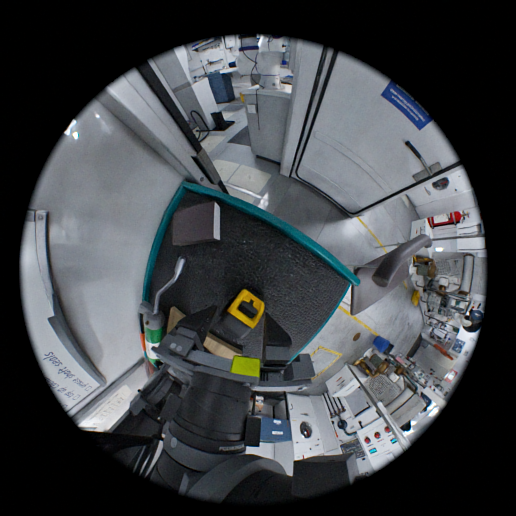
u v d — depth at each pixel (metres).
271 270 0.182
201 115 0.625
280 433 0.498
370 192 0.500
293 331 0.189
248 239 0.181
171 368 0.133
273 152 0.830
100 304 0.087
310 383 0.053
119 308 0.141
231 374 0.054
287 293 0.183
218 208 0.172
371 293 0.620
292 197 1.049
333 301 0.174
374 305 1.030
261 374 0.079
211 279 0.195
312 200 1.024
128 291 0.163
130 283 0.165
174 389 0.088
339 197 0.845
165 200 0.164
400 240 0.841
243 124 0.934
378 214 0.887
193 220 0.161
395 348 0.977
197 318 0.106
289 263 0.178
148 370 0.307
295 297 0.182
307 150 0.558
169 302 0.215
